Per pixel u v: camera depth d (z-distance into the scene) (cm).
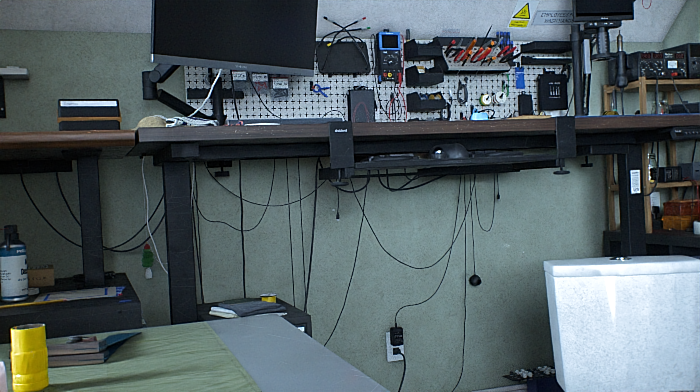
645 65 300.7
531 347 316.2
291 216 280.6
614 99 312.1
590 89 326.8
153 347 149.5
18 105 249.0
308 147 228.3
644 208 278.3
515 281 313.7
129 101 260.9
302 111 279.9
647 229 300.6
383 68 286.7
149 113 263.1
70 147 186.1
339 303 287.0
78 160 213.4
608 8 287.0
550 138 258.0
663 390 200.6
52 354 137.5
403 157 216.6
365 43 287.8
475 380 307.0
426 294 299.6
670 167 307.0
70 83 254.4
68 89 254.2
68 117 217.6
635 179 276.9
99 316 178.8
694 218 308.8
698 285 201.7
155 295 263.6
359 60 285.3
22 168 235.5
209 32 221.3
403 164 213.0
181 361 135.7
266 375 122.5
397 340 290.7
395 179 295.2
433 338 300.6
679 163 316.7
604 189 329.2
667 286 200.2
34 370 118.2
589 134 263.5
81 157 213.7
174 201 220.0
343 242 287.6
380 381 292.7
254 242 275.8
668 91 332.0
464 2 292.3
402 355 287.0
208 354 140.3
